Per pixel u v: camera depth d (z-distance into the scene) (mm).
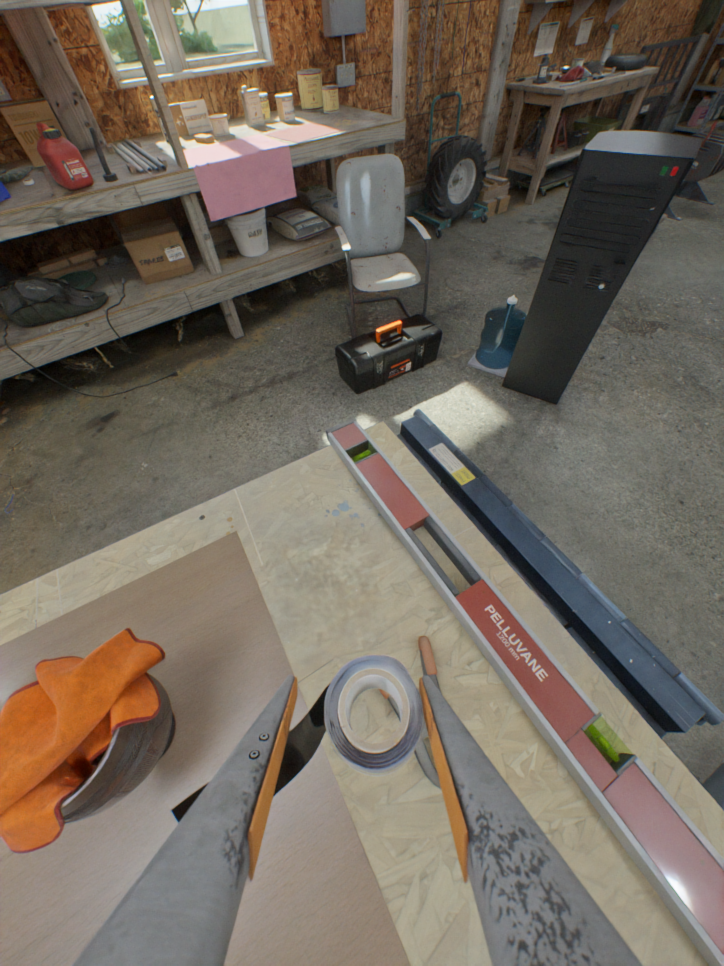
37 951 343
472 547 567
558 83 3361
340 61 2704
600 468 1794
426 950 332
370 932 339
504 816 103
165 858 92
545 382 2016
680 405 2020
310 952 334
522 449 1893
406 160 3475
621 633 507
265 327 2732
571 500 1695
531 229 3528
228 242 2591
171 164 1905
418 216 3589
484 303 2767
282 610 525
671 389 2099
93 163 2012
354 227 2353
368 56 2779
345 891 356
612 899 345
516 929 78
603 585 1453
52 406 2312
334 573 554
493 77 3358
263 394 2270
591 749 390
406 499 593
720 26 4591
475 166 3316
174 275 2294
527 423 2001
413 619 508
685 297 2667
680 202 3730
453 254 3294
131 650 367
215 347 2609
